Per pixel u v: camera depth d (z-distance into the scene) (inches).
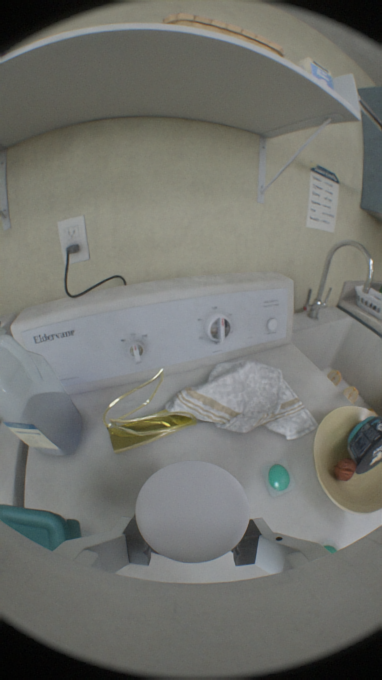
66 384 13.68
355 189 20.02
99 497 7.91
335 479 8.11
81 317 12.78
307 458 10.06
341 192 19.89
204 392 11.91
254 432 12.12
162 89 5.80
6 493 5.82
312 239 23.44
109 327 13.72
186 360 16.74
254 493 8.63
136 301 13.92
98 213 14.06
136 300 13.91
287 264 24.54
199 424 12.75
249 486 9.03
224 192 16.67
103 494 8.12
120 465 9.88
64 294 16.90
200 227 18.23
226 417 12.14
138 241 17.00
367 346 27.49
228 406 12.38
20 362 6.73
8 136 4.36
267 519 7.20
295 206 19.71
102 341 13.83
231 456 10.75
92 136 9.31
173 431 11.94
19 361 6.70
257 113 8.74
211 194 16.46
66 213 12.79
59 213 12.49
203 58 2.76
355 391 27.35
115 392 14.75
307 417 12.56
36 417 7.10
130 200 14.45
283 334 19.73
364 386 28.30
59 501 6.98
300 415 12.76
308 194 19.07
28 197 10.14
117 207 14.41
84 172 11.26
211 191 16.27
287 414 12.83
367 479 7.42
